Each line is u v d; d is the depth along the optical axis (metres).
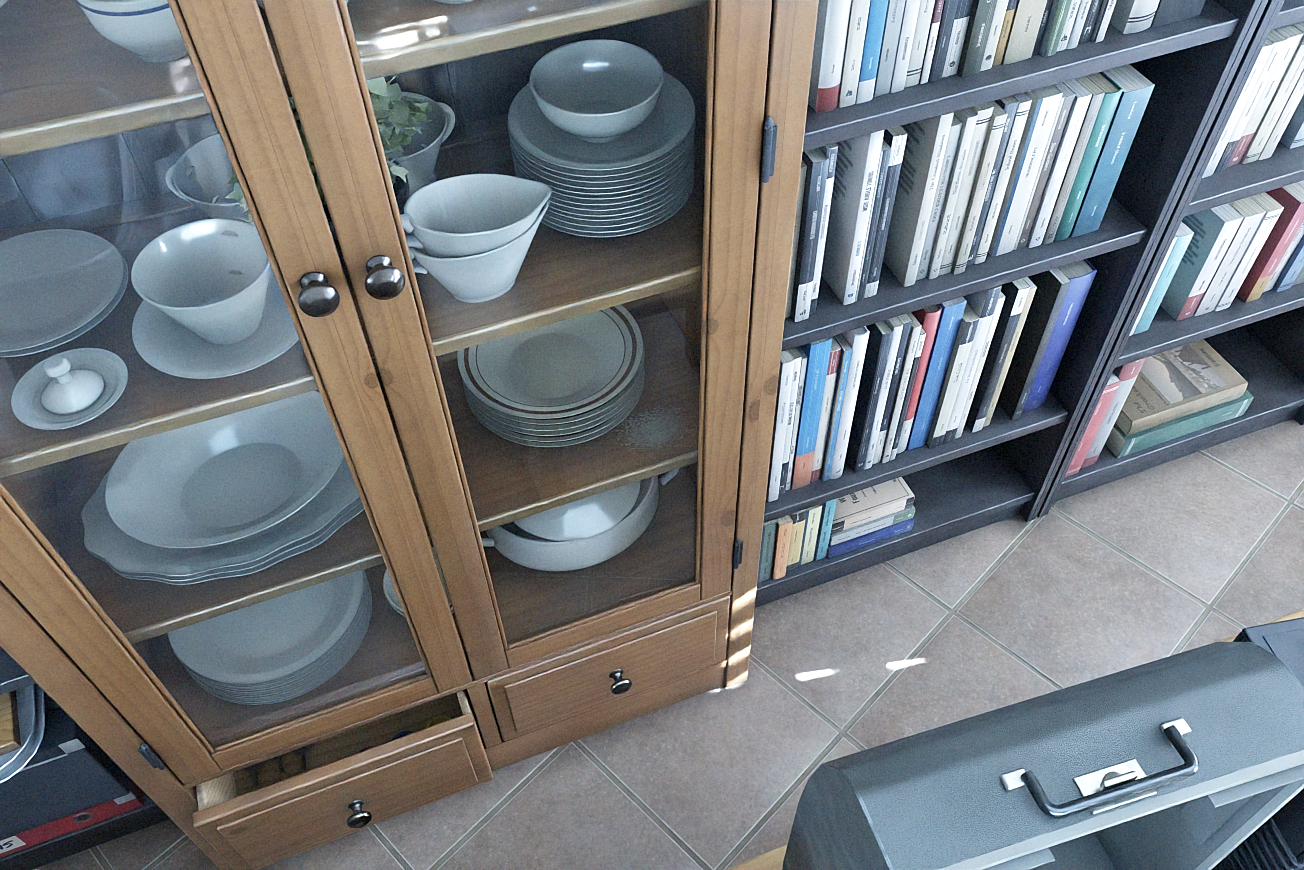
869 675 1.799
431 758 1.467
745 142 0.960
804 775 1.696
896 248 1.399
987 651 1.823
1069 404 1.755
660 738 1.737
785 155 0.989
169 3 0.707
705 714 1.761
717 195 0.993
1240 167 1.509
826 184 1.227
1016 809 0.742
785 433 1.544
